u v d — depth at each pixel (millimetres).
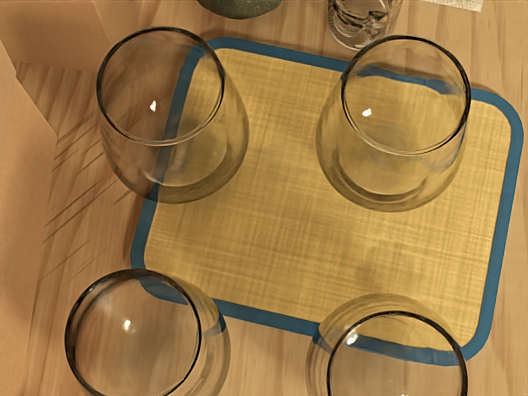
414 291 547
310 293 548
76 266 559
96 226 566
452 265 551
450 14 600
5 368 507
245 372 540
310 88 584
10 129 487
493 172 566
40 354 546
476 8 600
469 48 593
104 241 563
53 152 576
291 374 540
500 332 544
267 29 600
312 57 589
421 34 597
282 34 598
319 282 550
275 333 546
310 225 559
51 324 550
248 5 569
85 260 560
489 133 573
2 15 530
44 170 558
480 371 538
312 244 556
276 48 591
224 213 563
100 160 577
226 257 555
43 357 545
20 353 533
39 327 550
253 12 576
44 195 562
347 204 563
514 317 546
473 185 564
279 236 558
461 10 601
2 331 497
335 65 587
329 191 565
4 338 501
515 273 553
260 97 583
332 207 562
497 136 573
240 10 571
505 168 567
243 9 571
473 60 591
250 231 559
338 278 550
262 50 591
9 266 502
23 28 544
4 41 568
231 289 550
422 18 600
